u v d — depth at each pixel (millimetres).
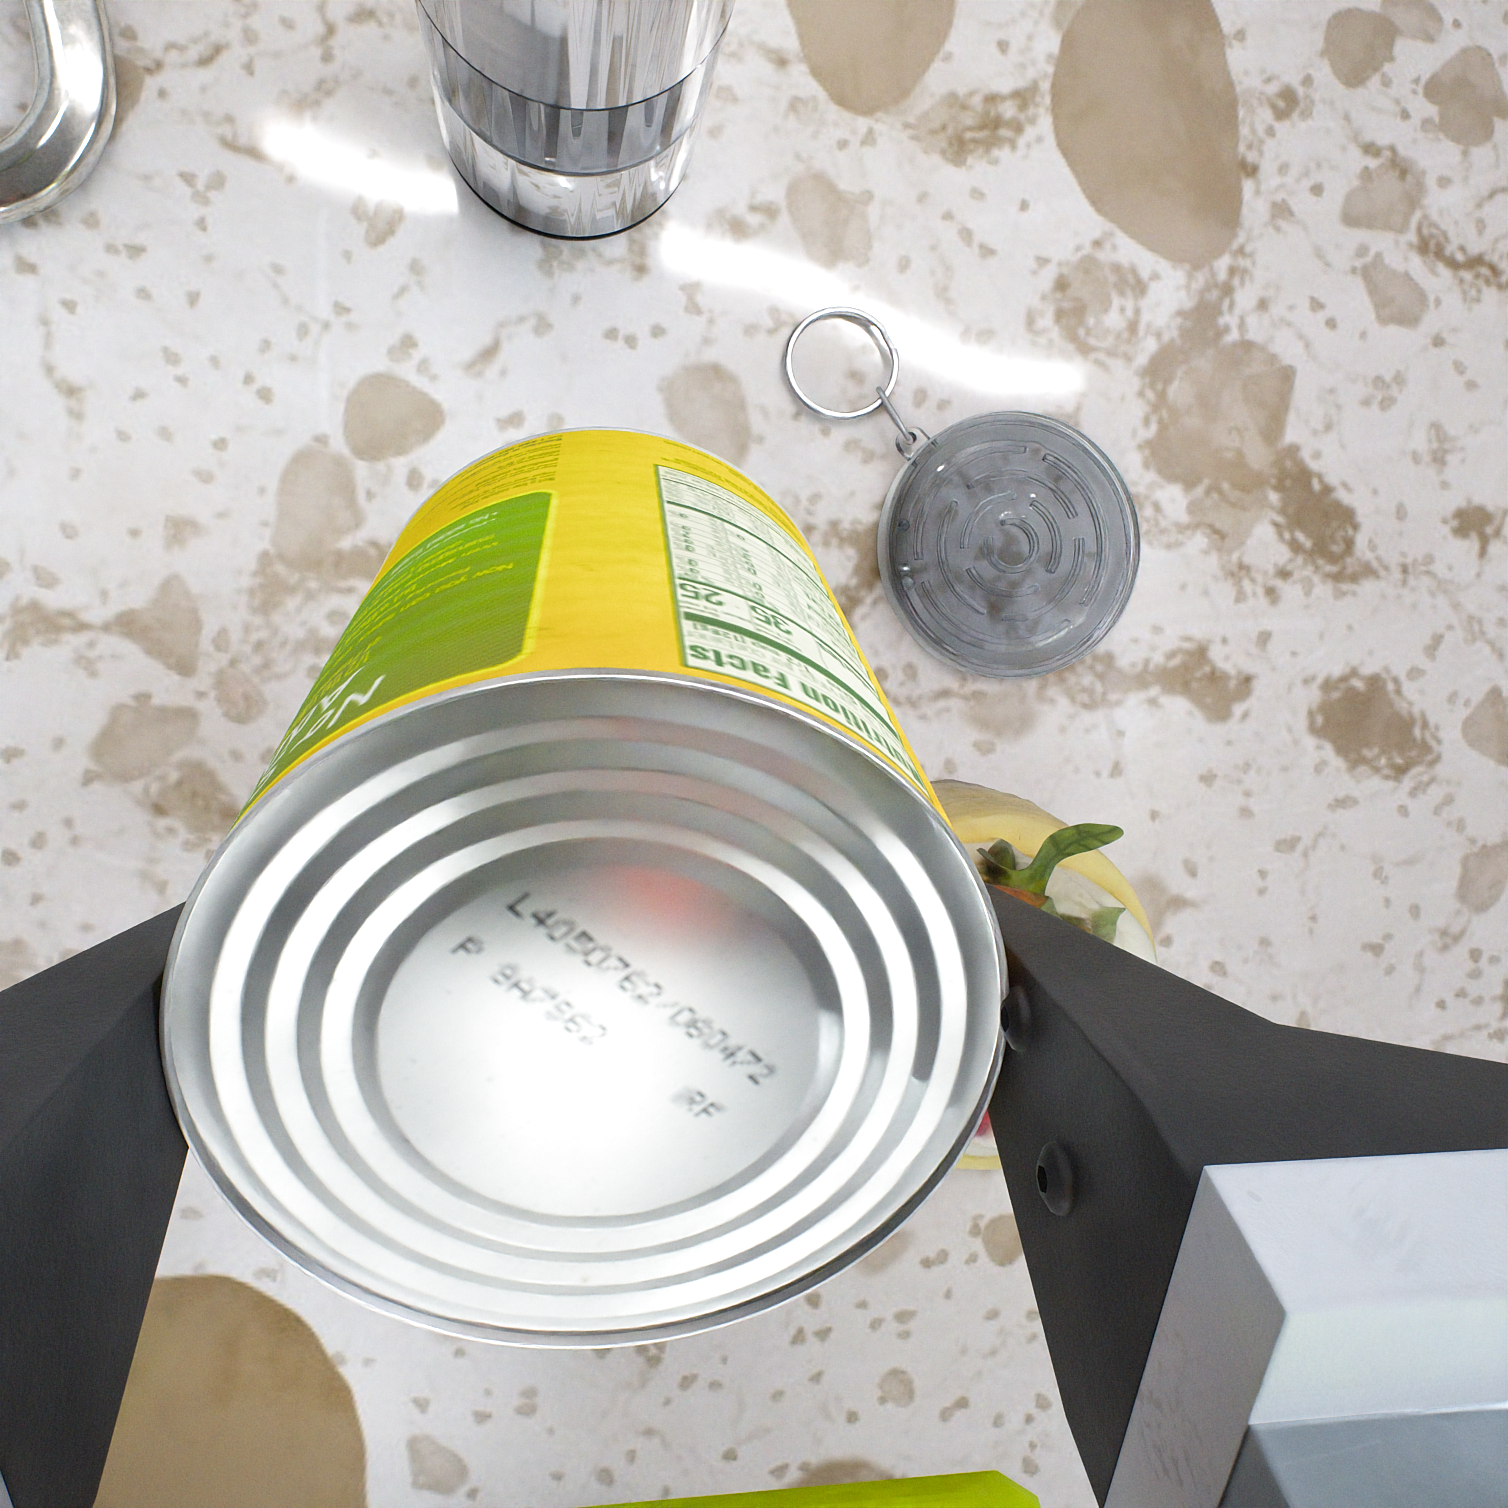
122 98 245
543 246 260
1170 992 109
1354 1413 76
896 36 272
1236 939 296
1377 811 301
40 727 246
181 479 249
